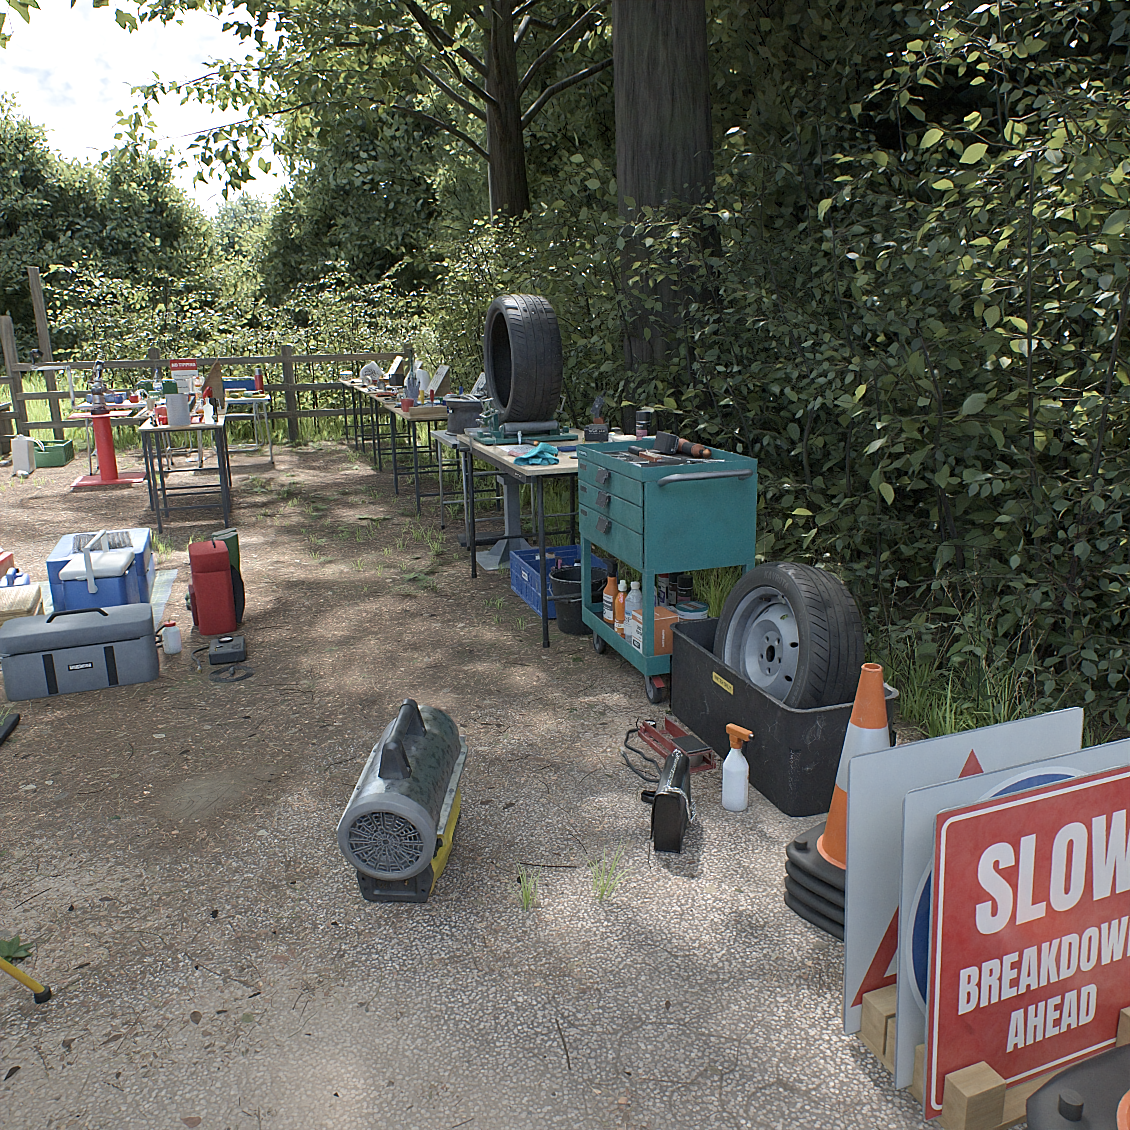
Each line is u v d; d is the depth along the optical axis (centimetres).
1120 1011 183.4
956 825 159.6
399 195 2288.1
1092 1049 183.1
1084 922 175.9
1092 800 171.0
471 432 512.1
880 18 690.6
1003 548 341.6
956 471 307.3
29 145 2361.8
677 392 588.6
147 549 523.0
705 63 560.6
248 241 2605.4
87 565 430.4
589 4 902.1
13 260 2318.6
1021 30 541.2
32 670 374.4
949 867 160.7
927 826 167.5
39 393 1105.3
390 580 539.9
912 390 347.6
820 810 277.1
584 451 387.5
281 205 2599.4
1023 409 309.4
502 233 1169.8
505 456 437.7
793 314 444.5
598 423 483.9
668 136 555.0
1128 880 178.4
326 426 1310.5
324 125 981.6
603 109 1310.0
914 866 168.0
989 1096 165.7
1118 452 283.8
